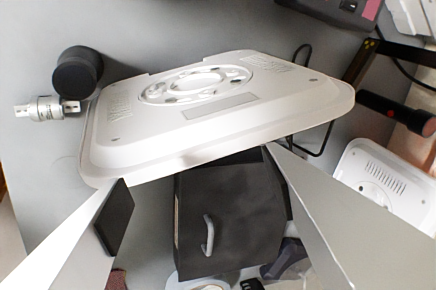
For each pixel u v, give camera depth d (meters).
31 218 0.370
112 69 0.316
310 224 0.066
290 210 0.088
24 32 0.269
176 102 0.212
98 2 0.279
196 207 0.385
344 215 0.062
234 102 0.194
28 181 0.345
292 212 0.088
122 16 0.293
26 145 0.323
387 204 0.401
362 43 0.403
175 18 0.311
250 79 0.232
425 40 0.436
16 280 0.064
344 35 0.389
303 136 0.452
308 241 0.073
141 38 0.310
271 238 0.469
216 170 0.366
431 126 0.343
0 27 0.259
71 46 0.291
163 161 0.164
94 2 0.278
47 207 0.370
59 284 0.064
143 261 0.473
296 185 0.079
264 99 0.190
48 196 0.363
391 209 0.392
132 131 0.184
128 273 0.476
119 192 0.108
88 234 0.083
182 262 0.429
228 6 0.323
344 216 0.061
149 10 0.299
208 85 0.233
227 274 0.563
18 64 0.281
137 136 0.176
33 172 0.341
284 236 0.561
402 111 0.371
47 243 0.078
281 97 0.188
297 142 0.454
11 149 0.320
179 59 0.335
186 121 0.182
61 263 0.067
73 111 0.308
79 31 0.287
